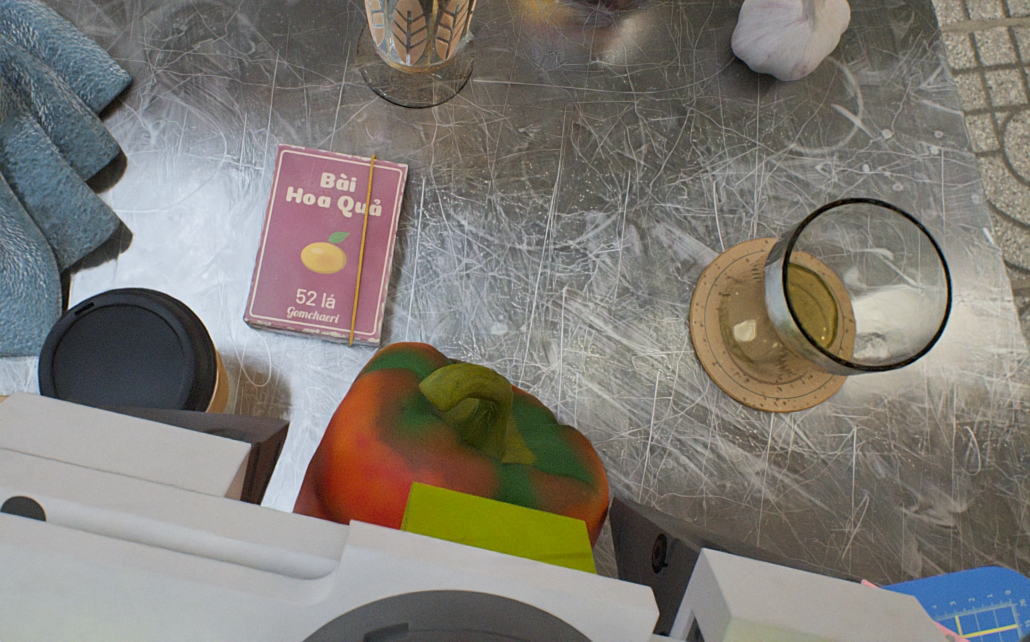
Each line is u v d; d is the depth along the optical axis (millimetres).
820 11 447
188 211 454
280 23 477
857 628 153
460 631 114
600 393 455
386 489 199
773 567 166
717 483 451
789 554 447
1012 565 456
